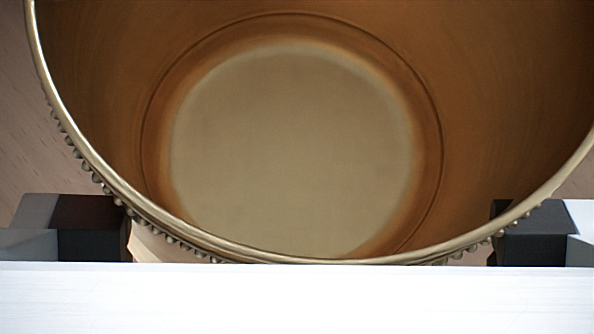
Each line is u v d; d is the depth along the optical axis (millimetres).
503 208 239
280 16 320
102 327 178
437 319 181
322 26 322
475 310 183
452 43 304
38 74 214
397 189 321
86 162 223
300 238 318
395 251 311
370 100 324
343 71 325
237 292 187
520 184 252
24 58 544
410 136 323
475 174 300
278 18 321
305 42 325
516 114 281
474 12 290
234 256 217
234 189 319
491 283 190
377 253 315
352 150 322
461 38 301
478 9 288
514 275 193
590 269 196
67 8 246
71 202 239
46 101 225
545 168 235
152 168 316
